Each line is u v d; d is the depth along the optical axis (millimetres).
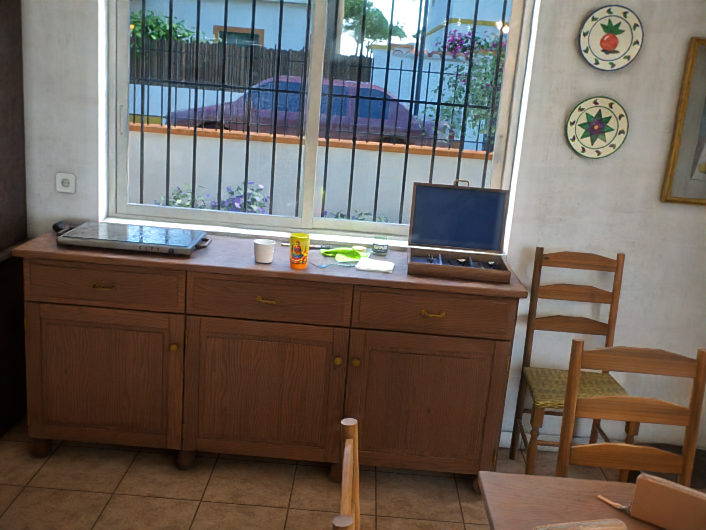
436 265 3020
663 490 1657
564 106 3254
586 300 3362
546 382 3230
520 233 3392
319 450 3138
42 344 3062
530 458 3113
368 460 3144
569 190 3340
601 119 3252
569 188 3338
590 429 3614
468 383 3051
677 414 2176
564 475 2199
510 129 3396
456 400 3070
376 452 3138
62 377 3088
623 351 2153
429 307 2973
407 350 3029
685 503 1633
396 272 3051
